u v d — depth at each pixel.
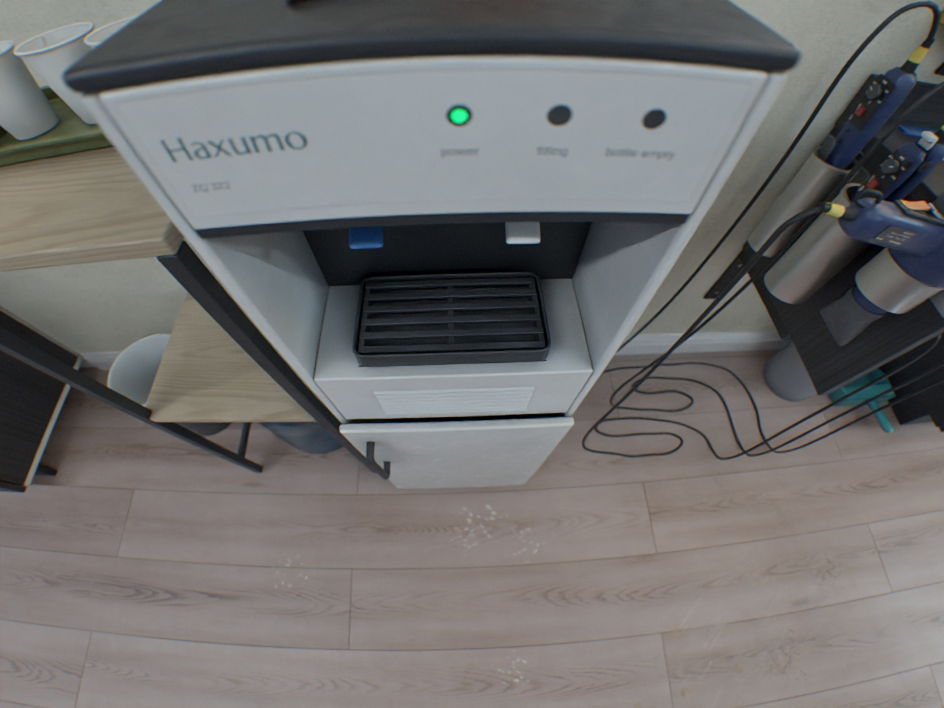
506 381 0.455
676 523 0.980
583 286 0.465
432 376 0.439
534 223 0.289
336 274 0.483
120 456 1.072
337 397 0.483
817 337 0.629
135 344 0.931
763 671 0.787
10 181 0.334
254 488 1.035
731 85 0.159
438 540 0.972
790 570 0.903
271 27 0.149
